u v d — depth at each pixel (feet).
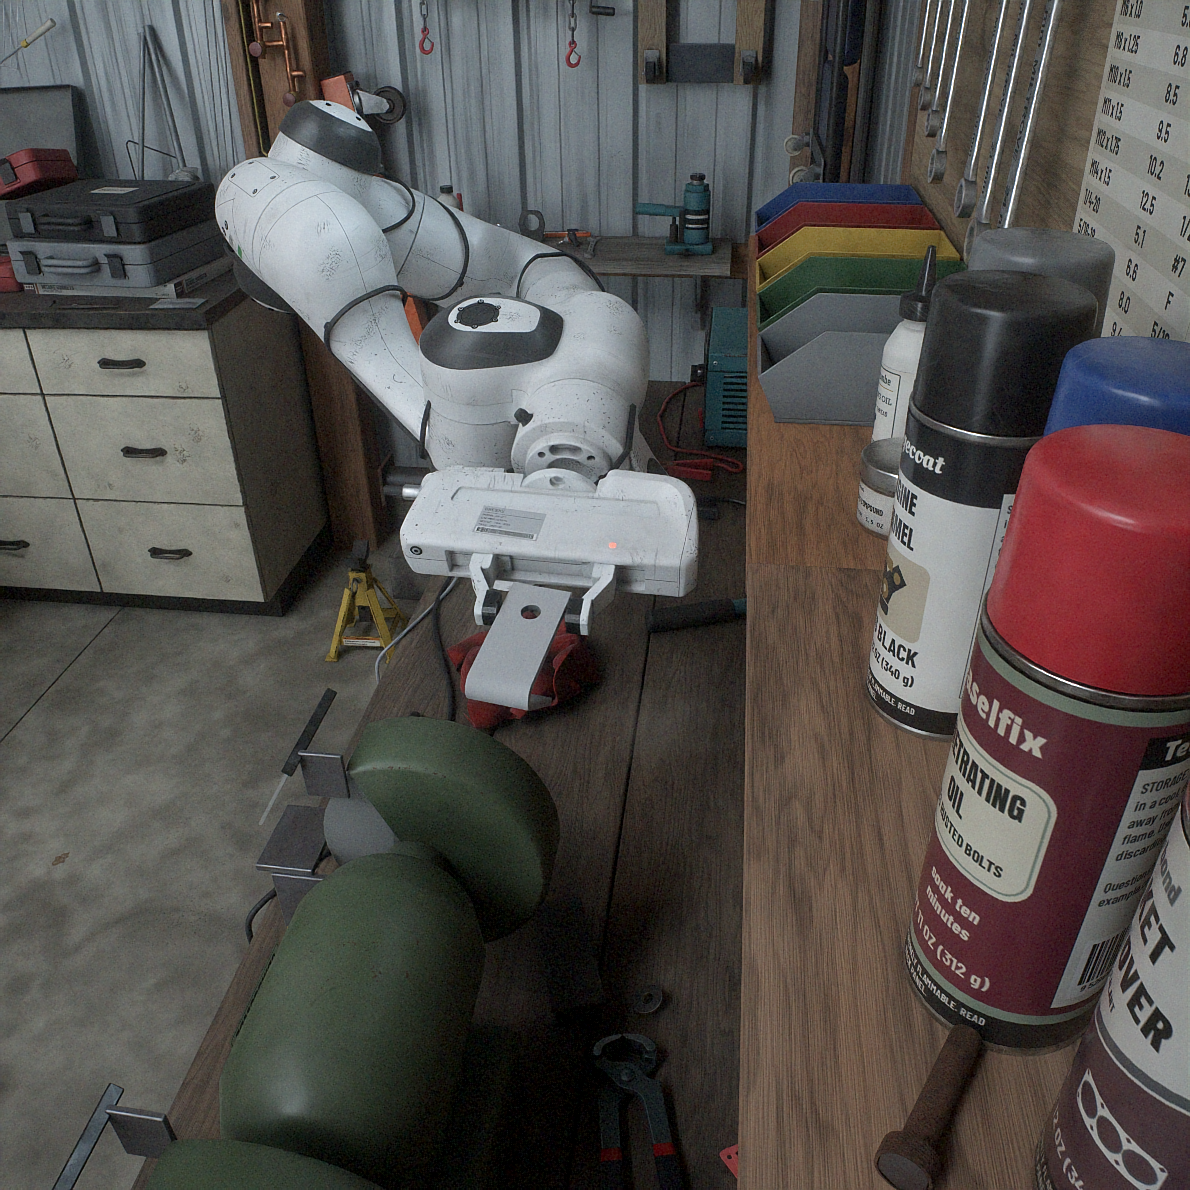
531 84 8.631
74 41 8.858
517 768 2.326
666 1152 2.277
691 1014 2.632
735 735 3.564
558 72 8.538
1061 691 0.857
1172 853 0.736
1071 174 2.162
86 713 8.428
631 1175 2.277
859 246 3.490
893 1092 1.060
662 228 9.116
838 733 1.553
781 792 1.447
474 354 2.504
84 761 7.921
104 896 6.768
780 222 3.862
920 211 3.773
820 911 1.267
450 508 2.305
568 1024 2.558
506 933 2.456
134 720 8.345
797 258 3.539
